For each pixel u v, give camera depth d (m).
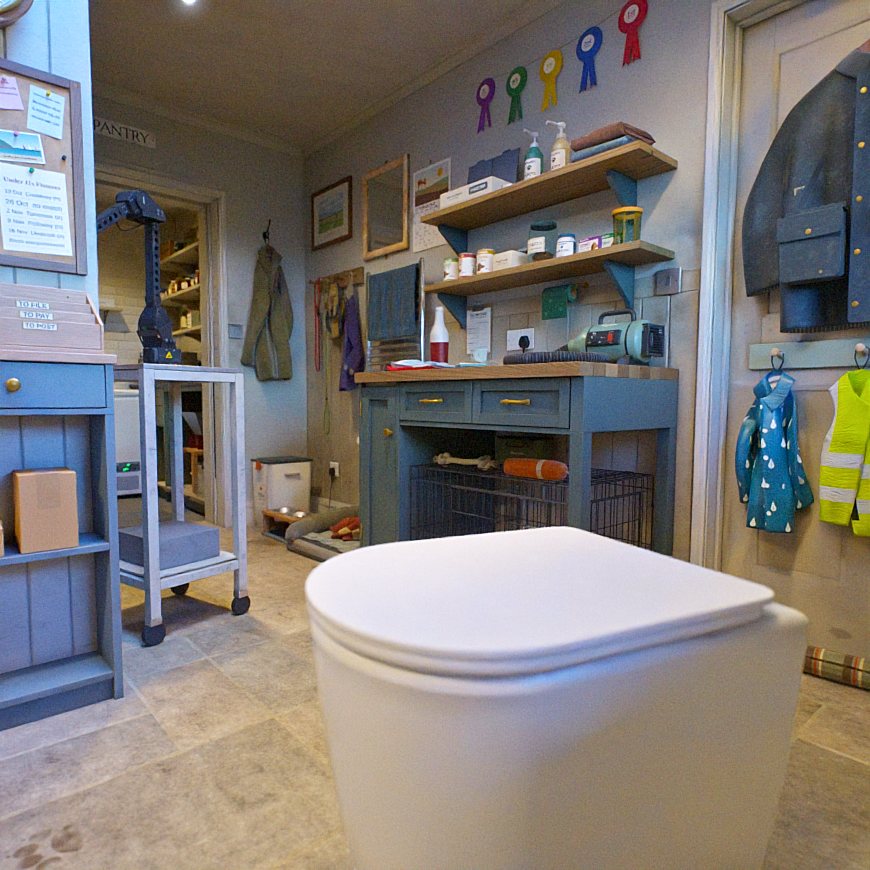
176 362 2.093
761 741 0.766
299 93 3.142
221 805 1.159
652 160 1.943
